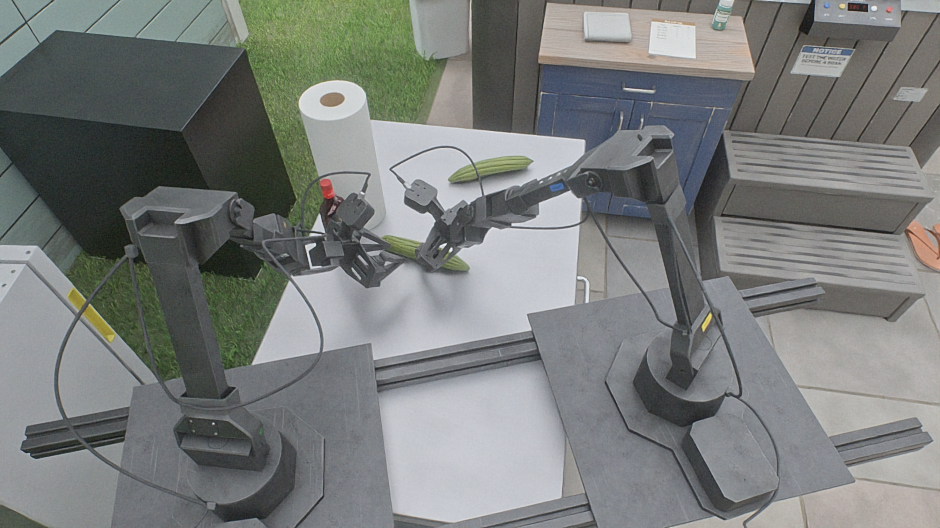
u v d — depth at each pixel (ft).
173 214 1.918
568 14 6.458
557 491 2.851
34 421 4.075
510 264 3.741
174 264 1.930
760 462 2.599
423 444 3.003
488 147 4.458
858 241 6.923
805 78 6.974
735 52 5.962
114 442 2.999
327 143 3.328
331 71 10.172
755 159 6.908
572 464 5.914
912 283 6.525
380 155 4.409
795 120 7.427
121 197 6.538
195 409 2.265
